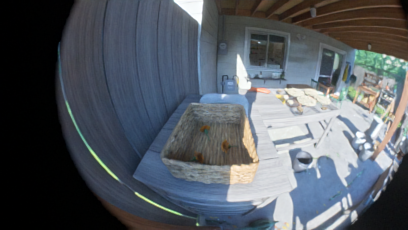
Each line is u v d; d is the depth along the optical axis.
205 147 0.333
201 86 1.222
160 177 0.187
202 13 0.978
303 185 0.821
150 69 0.360
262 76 3.020
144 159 0.223
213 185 0.208
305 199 0.613
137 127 0.262
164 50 0.457
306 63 2.983
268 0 1.727
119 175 0.104
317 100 1.312
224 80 2.978
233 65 2.865
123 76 0.214
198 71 1.162
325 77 2.961
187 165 0.175
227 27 2.538
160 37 0.402
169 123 0.439
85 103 0.070
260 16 2.460
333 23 1.747
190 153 0.298
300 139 1.685
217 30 2.510
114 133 0.152
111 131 0.142
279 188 0.194
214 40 2.125
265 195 0.179
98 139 0.087
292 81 3.143
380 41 0.913
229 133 0.415
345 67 3.157
